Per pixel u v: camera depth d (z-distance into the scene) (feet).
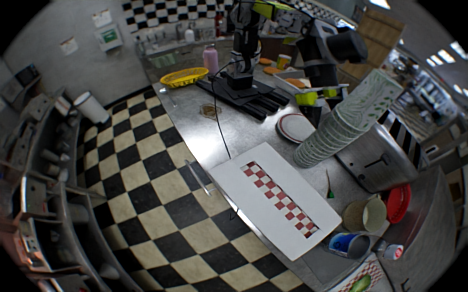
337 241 0.675
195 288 2.156
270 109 1.598
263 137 1.421
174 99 1.740
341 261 0.711
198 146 1.351
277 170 1.048
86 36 1.854
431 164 1.046
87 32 1.708
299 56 6.846
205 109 1.622
